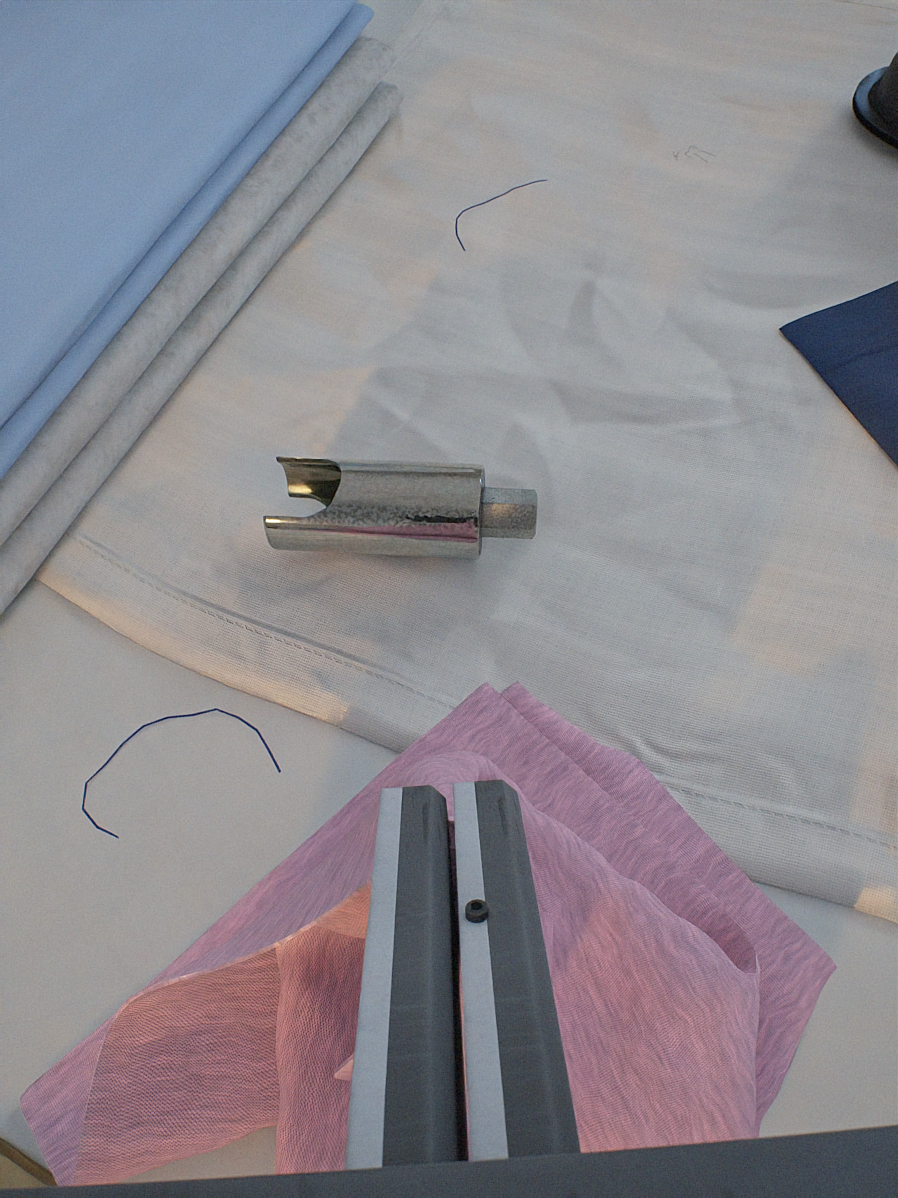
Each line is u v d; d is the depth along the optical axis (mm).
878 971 195
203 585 252
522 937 86
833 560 245
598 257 306
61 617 251
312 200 311
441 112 350
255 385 287
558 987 188
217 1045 184
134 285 250
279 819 220
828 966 190
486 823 106
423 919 90
